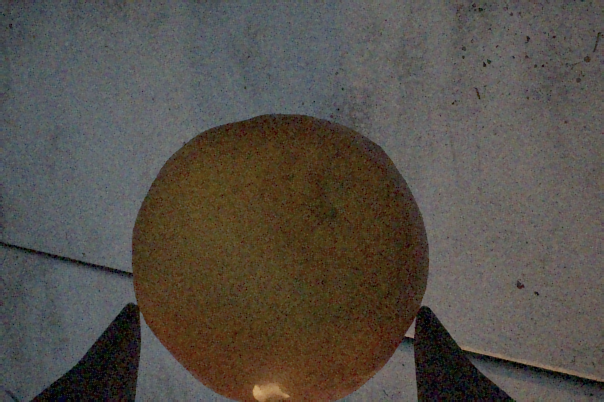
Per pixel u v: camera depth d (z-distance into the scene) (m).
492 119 0.263
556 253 0.258
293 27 0.309
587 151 0.245
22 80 0.434
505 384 0.279
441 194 0.281
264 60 0.321
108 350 0.149
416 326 0.174
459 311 0.286
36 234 0.454
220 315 0.139
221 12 0.331
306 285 0.137
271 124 0.156
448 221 0.281
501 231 0.269
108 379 0.145
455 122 0.272
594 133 0.243
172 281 0.143
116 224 0.405
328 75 0.303
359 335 0.143
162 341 0.155
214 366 0.145
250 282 0.137
